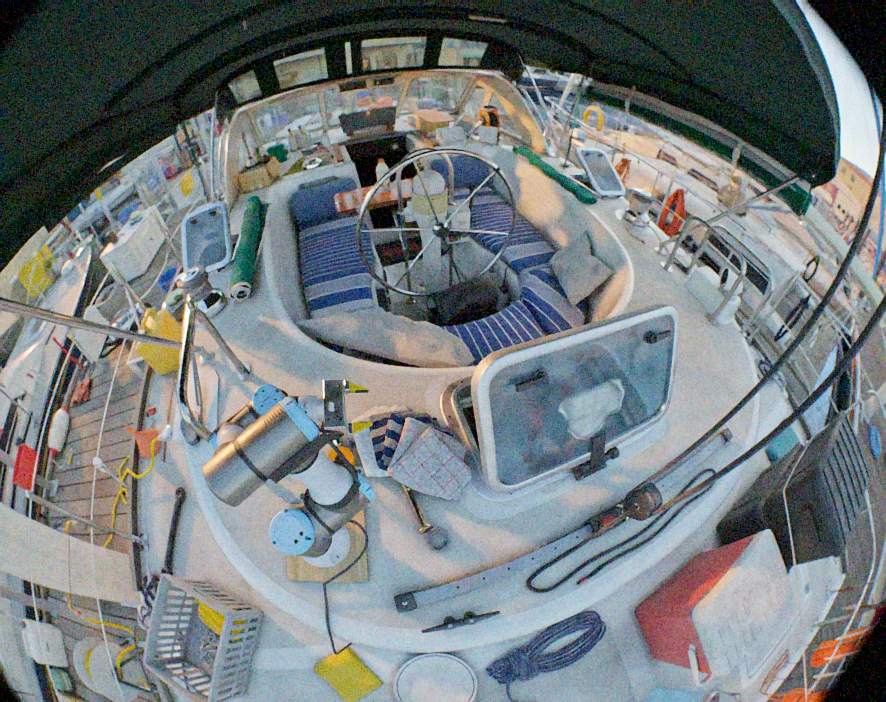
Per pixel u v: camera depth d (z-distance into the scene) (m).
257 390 0.556
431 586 0.600
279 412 0.395
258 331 1.113
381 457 0.757
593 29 0.710
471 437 0.862
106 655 0.511
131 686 0.491
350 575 0.610
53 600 0.735
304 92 2.192
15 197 0.200
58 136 0.253
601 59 1.136
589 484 0.712
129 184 4.964
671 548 0.574
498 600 0.567
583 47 1.122
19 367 1.615
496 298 1.708
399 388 0.928
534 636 0.713
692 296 1.125
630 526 0.627
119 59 0.206
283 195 2.230
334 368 0.986
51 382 1.857
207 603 0.610
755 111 0.489
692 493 0.385
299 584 0.602
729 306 0.964
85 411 1.835
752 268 1.915
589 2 0.428
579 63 1.353
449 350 1.078
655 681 0.492
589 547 0.615
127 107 0.517
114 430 1.725
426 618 0.553
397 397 0.910
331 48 1.633
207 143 3.729
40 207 0.293
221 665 0.505
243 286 1.196
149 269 3.159
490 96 2.504
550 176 1.886
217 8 0.262
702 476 0.665
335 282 1.813
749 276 1.966
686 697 0.386
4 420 1.223
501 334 1.459
